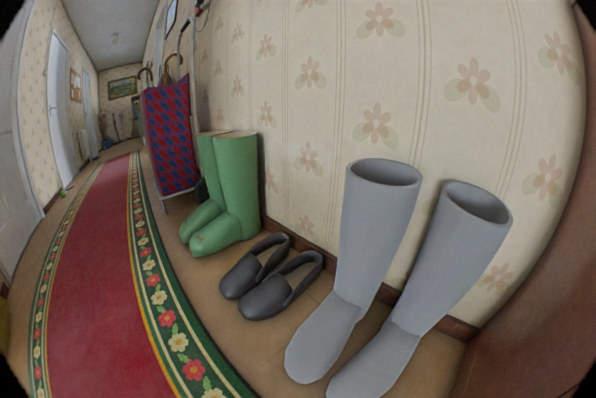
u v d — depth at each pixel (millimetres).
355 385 222
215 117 819
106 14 959
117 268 475
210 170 656
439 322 337
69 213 729
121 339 265
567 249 79
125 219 755
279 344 362
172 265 552
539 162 141
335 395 219
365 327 395
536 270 150
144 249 590
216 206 722
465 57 181
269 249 631
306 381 255
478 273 166
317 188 518
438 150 279
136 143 3387
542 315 84
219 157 541
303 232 624
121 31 1692
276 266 592
